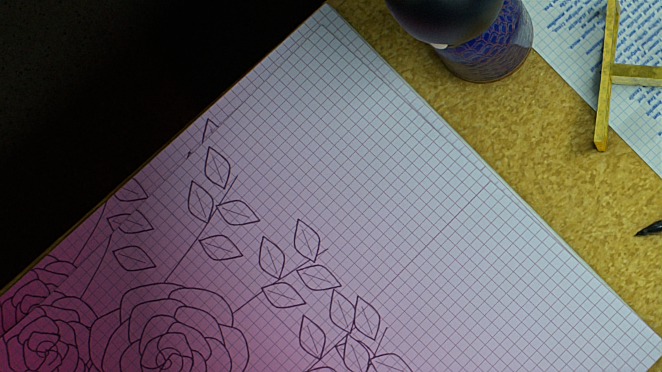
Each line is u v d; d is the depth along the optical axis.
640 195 1.011
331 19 1.048
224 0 1.878
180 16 1.879
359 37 1.044
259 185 1.031
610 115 1.022
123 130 1.860
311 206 1.025
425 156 1.024
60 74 1.880
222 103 1.044
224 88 1.858
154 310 1.022
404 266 1.012
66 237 1.037
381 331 1.006
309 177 1.029
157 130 1.856
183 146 1.041
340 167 1.028
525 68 1.034
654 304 0.998
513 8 0.982
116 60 1.877
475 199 1.016
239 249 1.024
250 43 1.865
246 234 1.026
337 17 1.048
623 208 1.011
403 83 1.035
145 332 1.020
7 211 1.854
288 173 1.031
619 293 1.001
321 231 1.021
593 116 1.024
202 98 1.858
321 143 1.032
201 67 1.865
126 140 1.857
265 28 1.867
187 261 1.026
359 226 1.019
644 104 1.021
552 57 1.032
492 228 1.011
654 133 1.017
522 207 1.013
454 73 1.028
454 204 1.017
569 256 1.003
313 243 1.020
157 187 1.037
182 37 1.874
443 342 1.001
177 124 1.855
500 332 0.999
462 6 0.910
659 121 1.018
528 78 1.032
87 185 1.851
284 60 1.046
